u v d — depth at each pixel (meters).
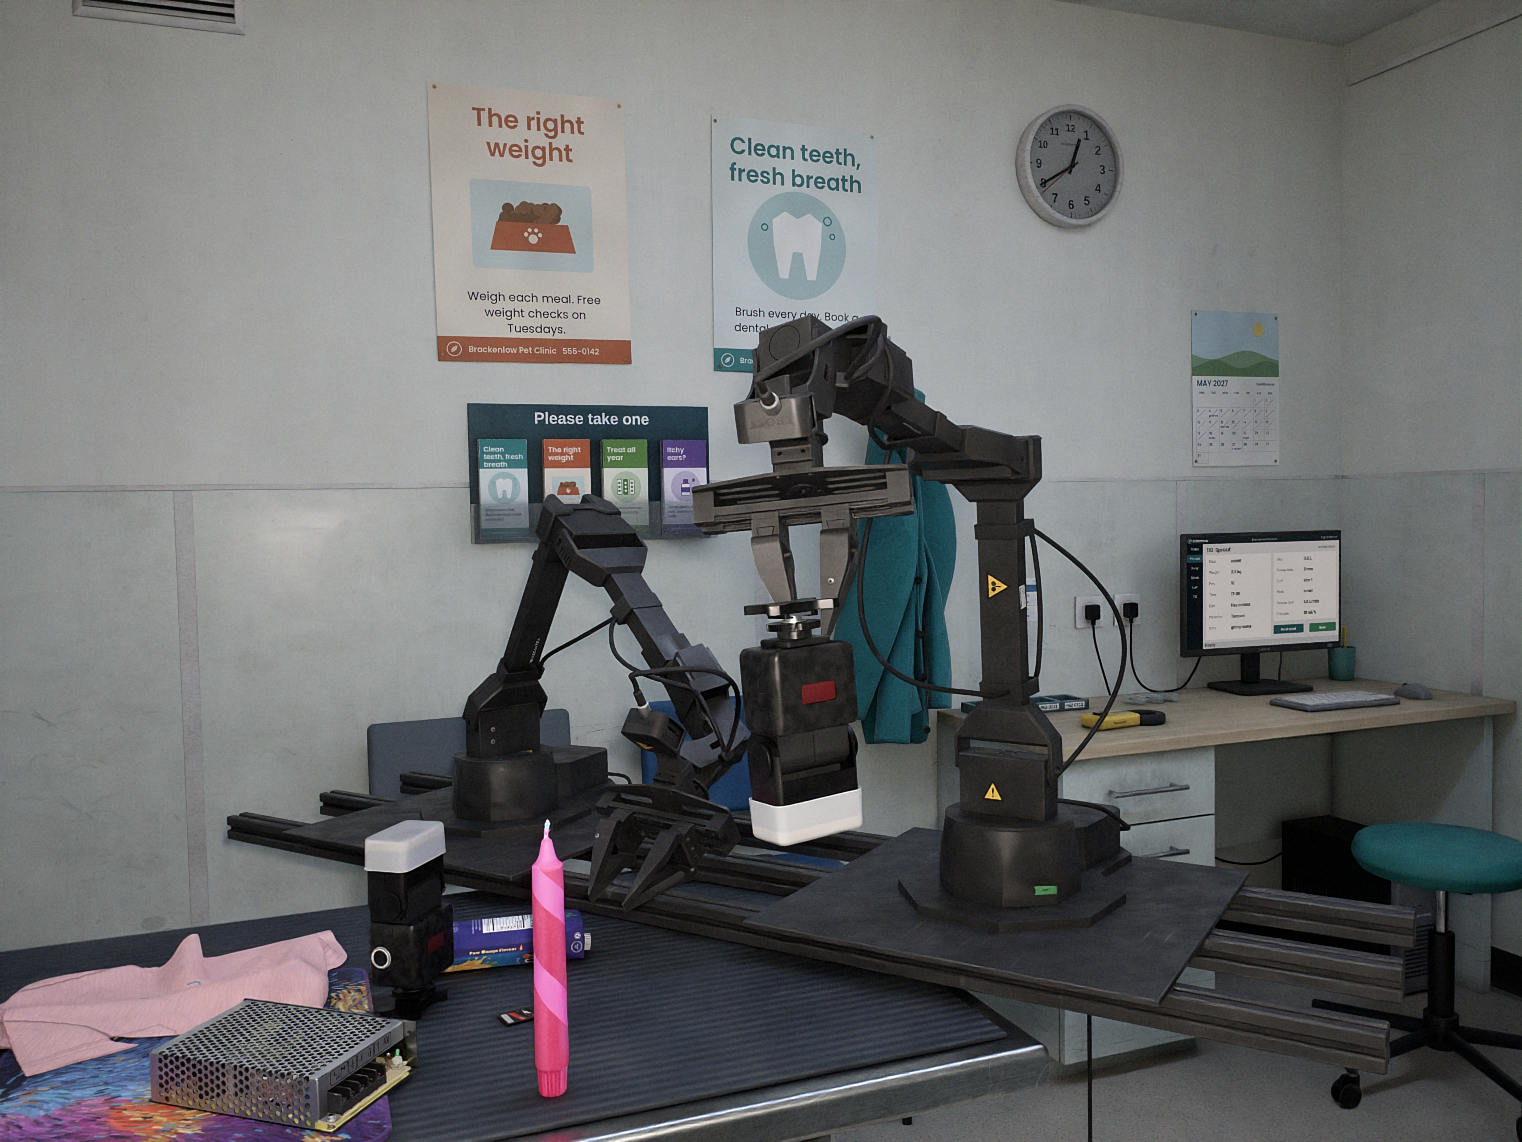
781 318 2.831
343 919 1.264
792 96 2.825
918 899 1.153
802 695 0.767
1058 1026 2.563
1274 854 3.435
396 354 2.527
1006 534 1.149
